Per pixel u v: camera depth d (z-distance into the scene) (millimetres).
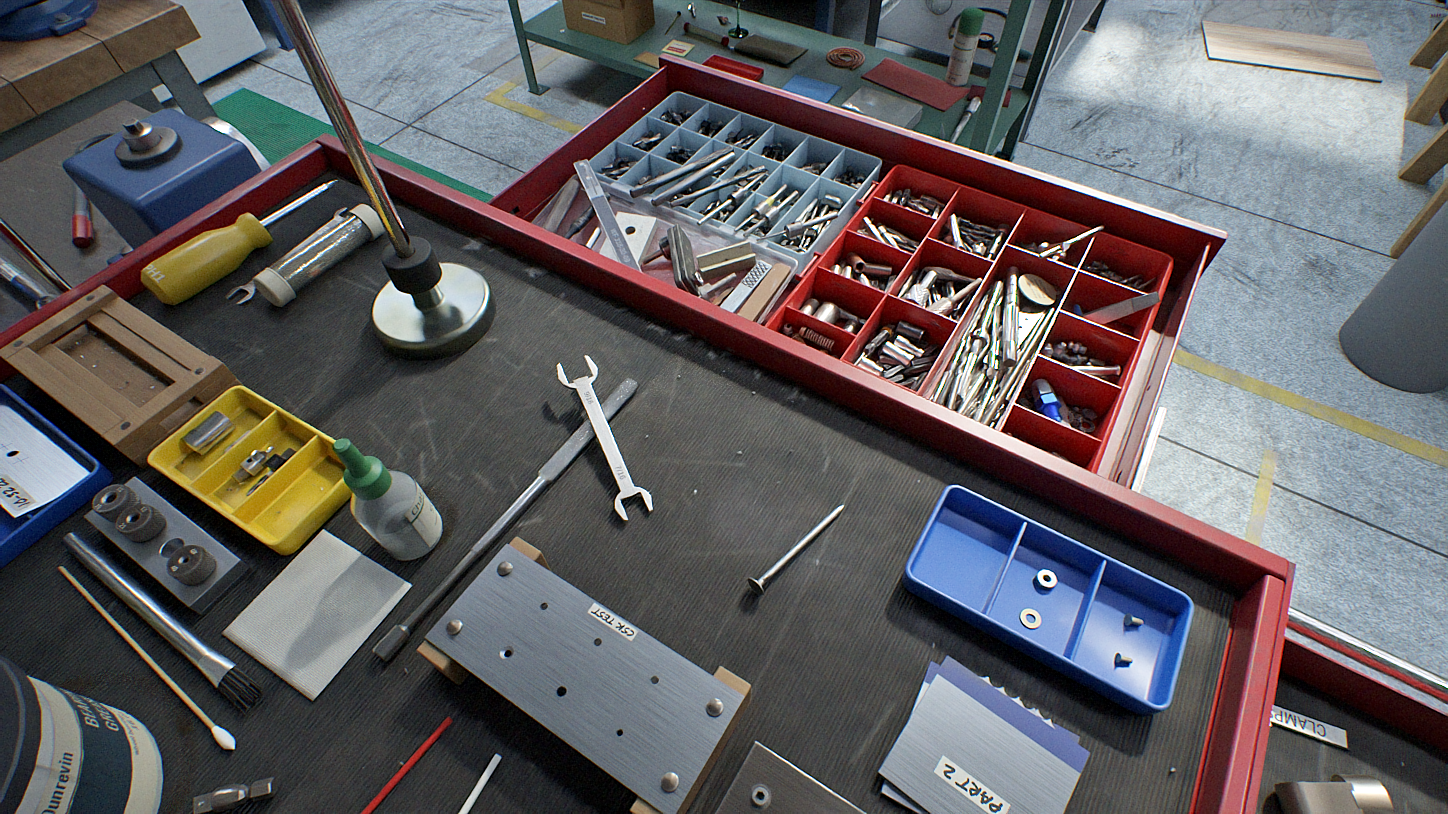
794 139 752
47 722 250
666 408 410
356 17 2863
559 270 480
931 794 286
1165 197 2122
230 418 406
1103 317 597
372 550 359
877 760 299
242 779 297
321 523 364
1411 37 2684
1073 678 314
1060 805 283
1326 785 488
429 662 316
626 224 661
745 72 2118
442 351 430
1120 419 567
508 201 670
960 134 1944
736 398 414
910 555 354
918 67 2156
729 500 374
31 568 355
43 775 241
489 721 310
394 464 389
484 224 491
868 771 297
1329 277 1913
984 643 328
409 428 404
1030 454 365
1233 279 1912
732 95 772
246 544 362
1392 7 2829
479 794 293
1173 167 2209
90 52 913
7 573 353
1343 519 1483
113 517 352
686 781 272
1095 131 2328
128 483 370
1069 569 346
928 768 291
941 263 651
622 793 293
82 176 617
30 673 324
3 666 247
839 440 395
